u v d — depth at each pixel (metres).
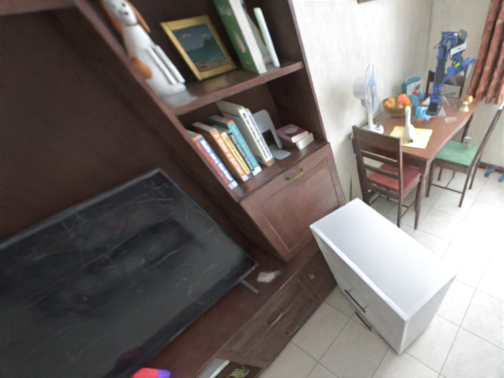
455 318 1.550
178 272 0.810
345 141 1.667
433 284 0.848
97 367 0.726
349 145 1.726
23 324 0.553
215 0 0.639
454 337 1.473
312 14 1.071
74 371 0.680
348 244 0.986
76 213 0.548
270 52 0.748
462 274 1.762
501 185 2.421
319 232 1.038
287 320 1.298
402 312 0.786
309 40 1.113
